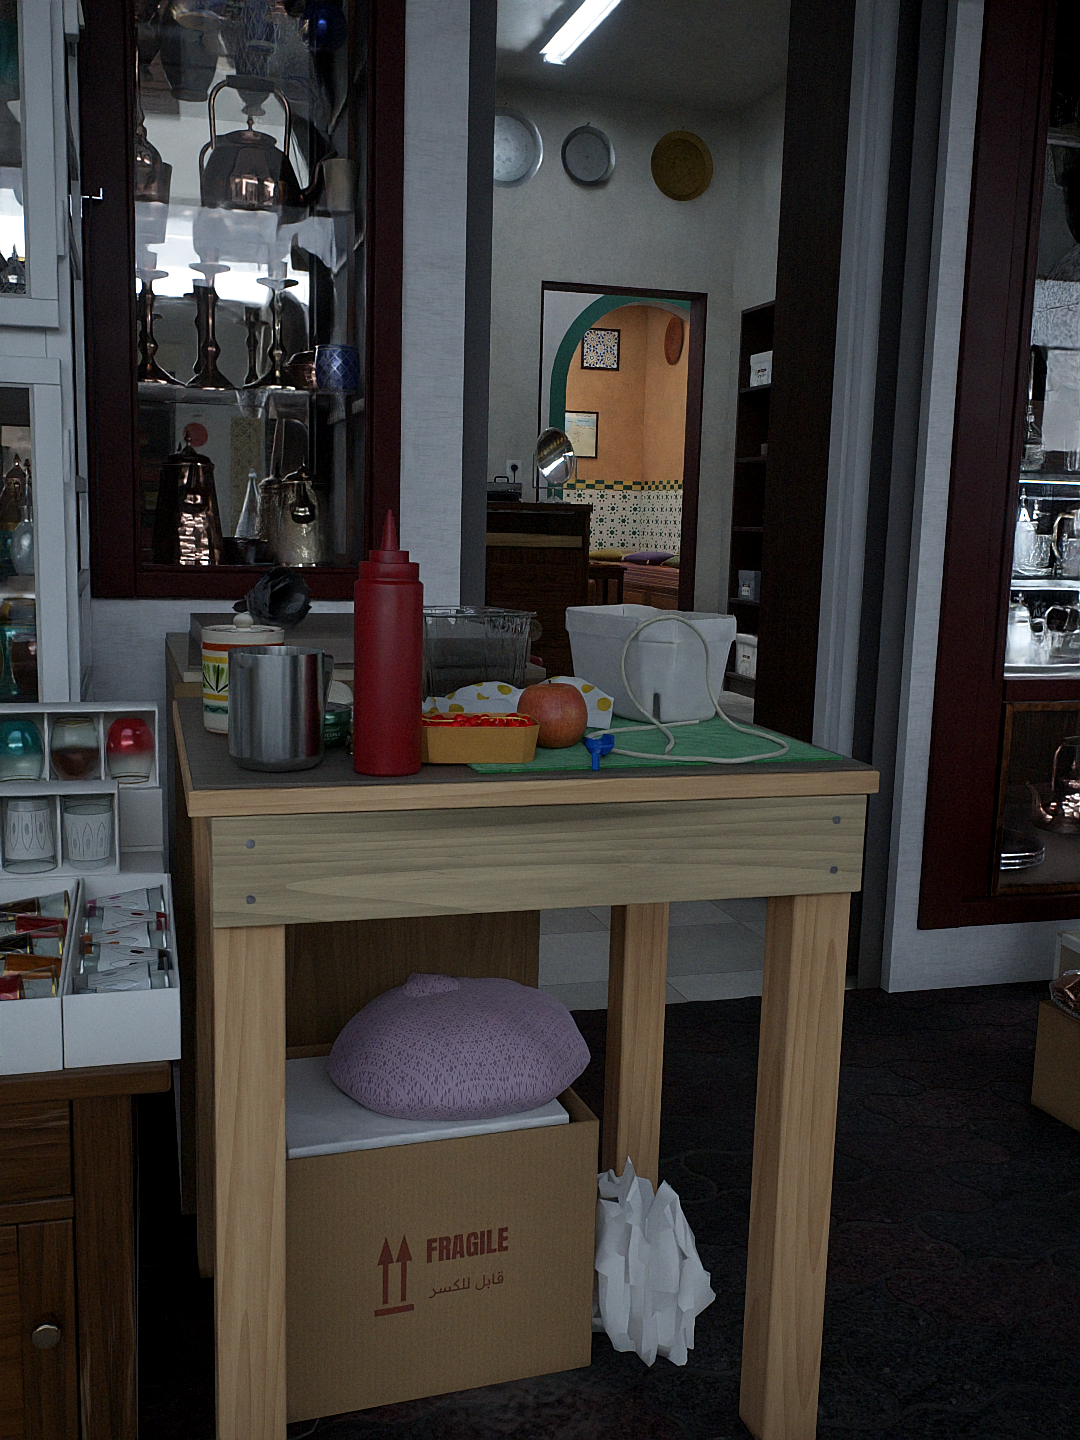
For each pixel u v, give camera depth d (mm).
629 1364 1407
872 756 2487
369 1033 1366
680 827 1135
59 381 1558
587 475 13603
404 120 2057
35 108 1507
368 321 2085
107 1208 1036
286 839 1044
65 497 1598
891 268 2423
